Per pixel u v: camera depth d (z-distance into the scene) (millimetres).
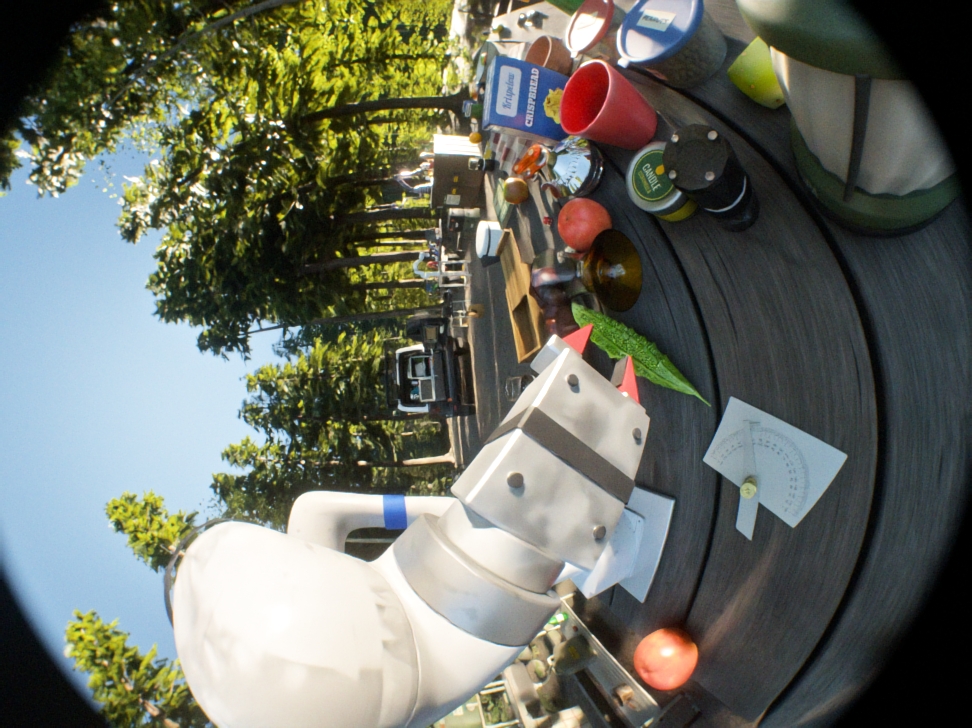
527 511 63
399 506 229
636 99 86
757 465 70
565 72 164
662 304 194
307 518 170
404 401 5251
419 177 4588
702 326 150
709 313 134
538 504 65
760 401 80
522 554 53
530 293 422
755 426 81
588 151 195
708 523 101
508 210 590
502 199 613
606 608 711
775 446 57
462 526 65
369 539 5506
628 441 83
